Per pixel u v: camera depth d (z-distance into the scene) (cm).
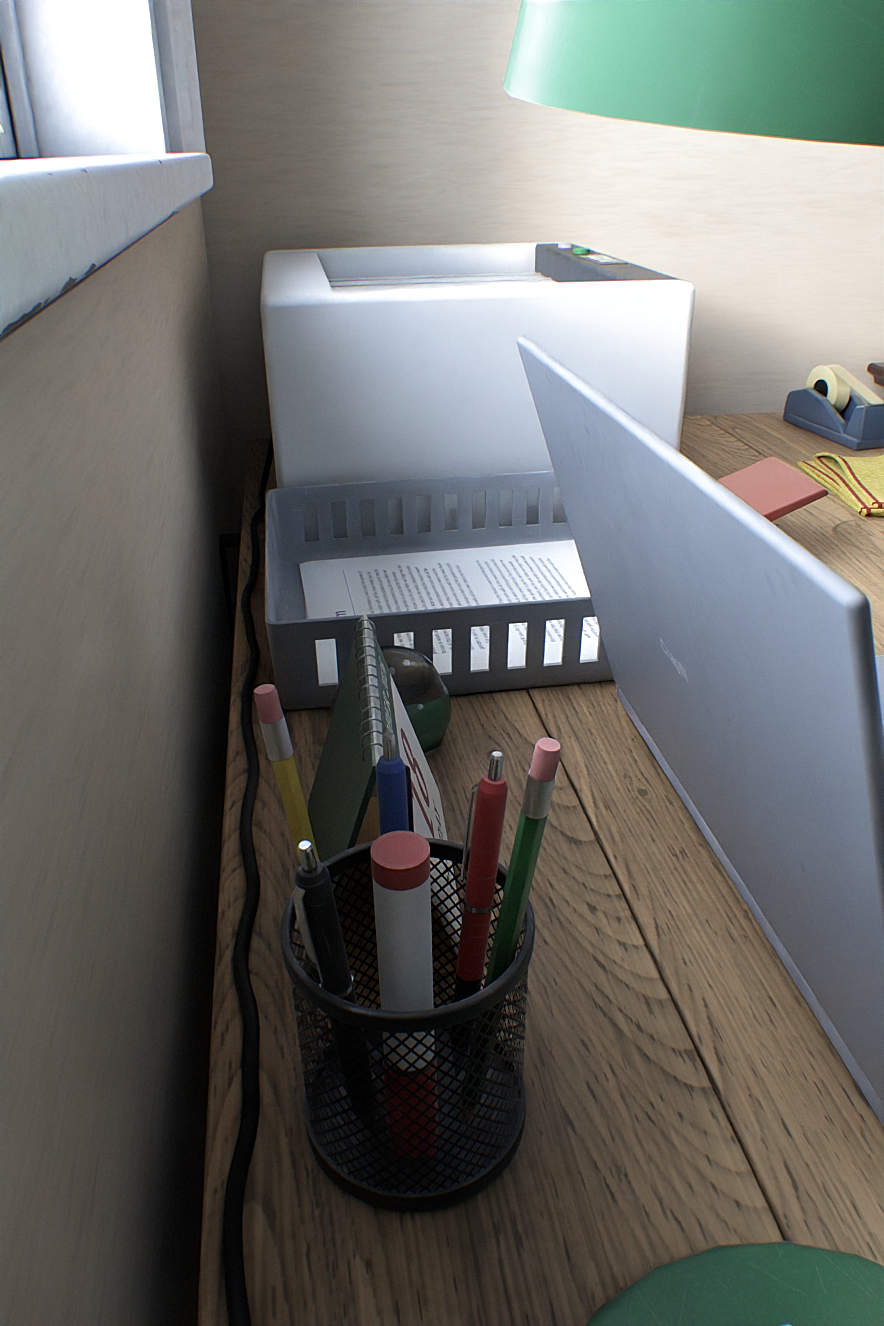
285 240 110.6
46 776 28.2
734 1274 28.1
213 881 66.1
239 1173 32.6
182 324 77.2
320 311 74.4
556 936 43.3
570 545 82.6
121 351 47.4
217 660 83.1
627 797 52.3
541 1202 32.2
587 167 111.9
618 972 41.3
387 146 107.5
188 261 86.5
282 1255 30.7
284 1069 37.1
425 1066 28.5
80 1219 26.9
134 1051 36.3
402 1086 28.9
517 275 106.7
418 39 102.9
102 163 30.8
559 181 112.2
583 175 112.3
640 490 35.6
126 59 71.2
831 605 22.0
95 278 42.0
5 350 27.6
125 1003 35.6
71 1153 26.8
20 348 29.2
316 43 101.5
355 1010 27.5
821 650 23.6
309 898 27.1
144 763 44.3
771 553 24.6
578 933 43.4
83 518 36.1
